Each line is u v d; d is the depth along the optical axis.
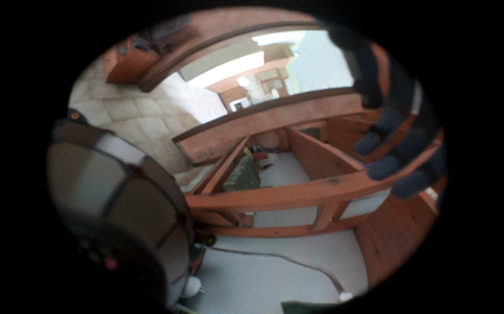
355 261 0.127
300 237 0.280
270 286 0.145
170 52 0.434
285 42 1.034
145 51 0.258
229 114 0.858
